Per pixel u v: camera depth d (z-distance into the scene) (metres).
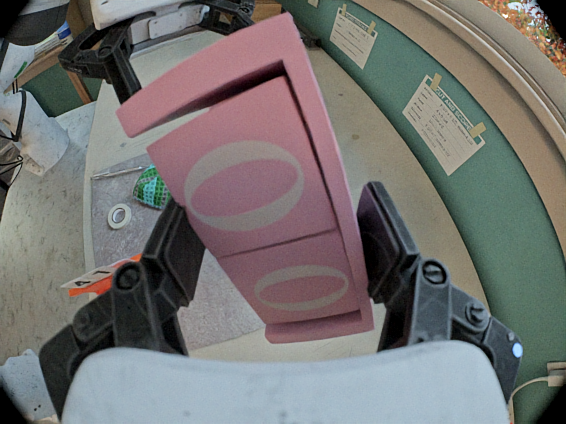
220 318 0.309
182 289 0.072
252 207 0.074
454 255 0.400
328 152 0.058
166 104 0.054
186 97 0.053
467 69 0.280
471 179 0.377
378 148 0.487
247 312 0.318
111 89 0.489
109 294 0.055
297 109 0.060
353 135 0.492
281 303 0.101
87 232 0.329
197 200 0.075
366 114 0.533
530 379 0.220
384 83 0.517
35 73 0.717
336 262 0.084
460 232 0.439
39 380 0.203
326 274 0.088
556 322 0.190
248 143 0.063
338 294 0.094
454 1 0.262
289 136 0.061
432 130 0.436
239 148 0.064
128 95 0.098
